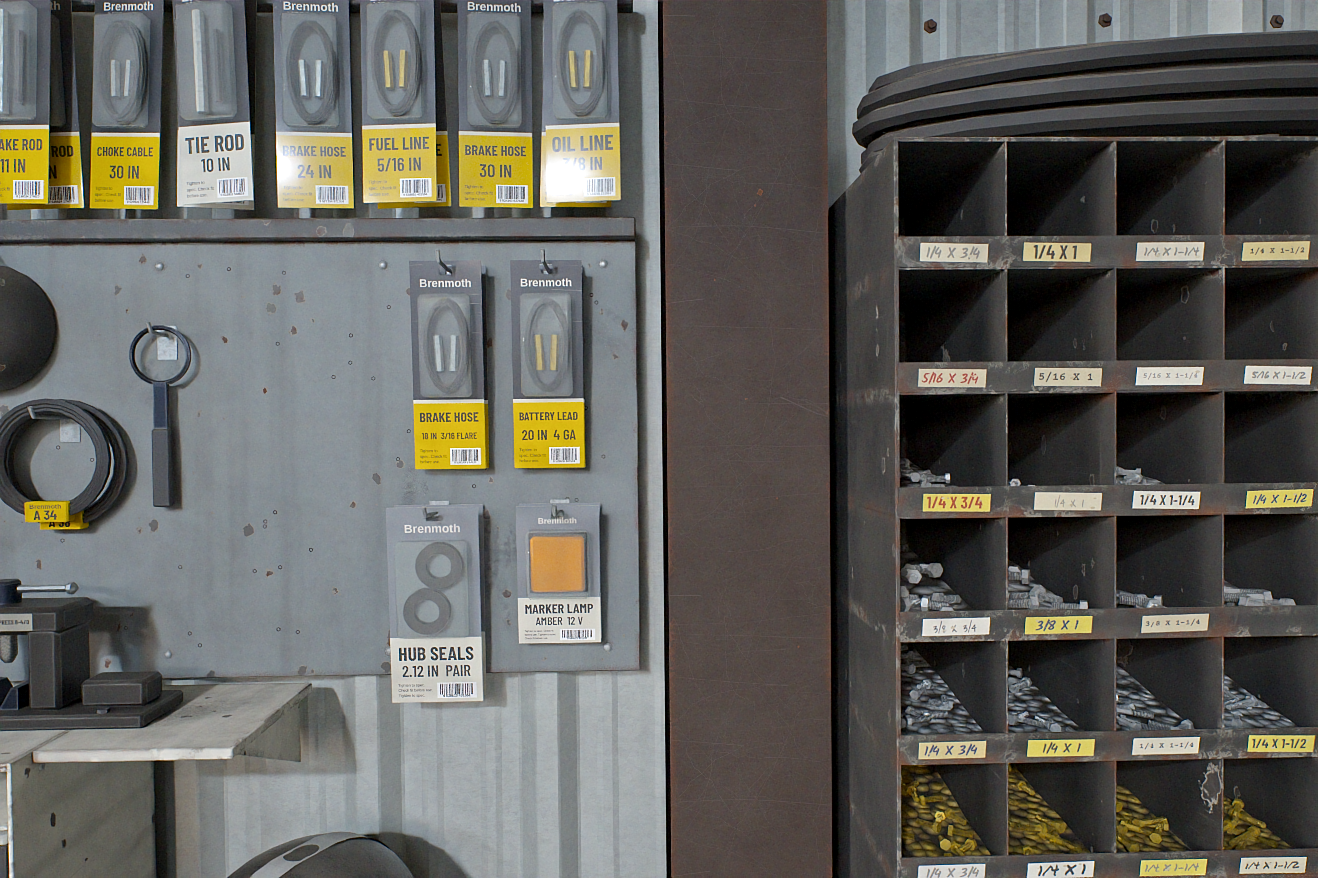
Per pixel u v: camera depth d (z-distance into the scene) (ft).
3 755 2.877
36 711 3.153
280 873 3.057
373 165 3.477
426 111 3.460
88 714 3.114
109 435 3.567
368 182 3.480
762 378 3.258
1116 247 2.694
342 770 3.832
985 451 2.865
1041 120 2.790
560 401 3.567
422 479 3.663
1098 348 2.805
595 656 3.696
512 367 3.551
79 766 3.158
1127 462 3.250
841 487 3.397
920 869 2.714
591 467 3.681
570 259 3.662
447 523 3.535
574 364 3.557
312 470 3.651
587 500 3.683
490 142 3.568
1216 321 2.748
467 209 3.798
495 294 3.656
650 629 3.854
